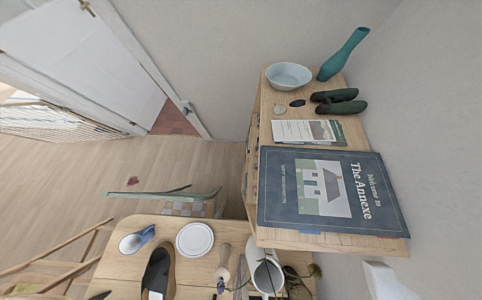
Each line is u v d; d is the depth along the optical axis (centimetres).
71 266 62.9
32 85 69.0
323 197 25.6
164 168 135.9
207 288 44.5
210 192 126.0
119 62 108.0
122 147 145.8
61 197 122.8
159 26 38.0
